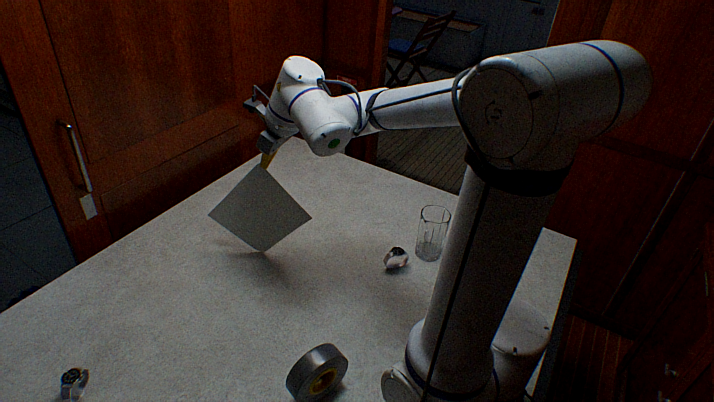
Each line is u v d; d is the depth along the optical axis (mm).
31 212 2640
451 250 634
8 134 3364
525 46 5282
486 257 588
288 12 1976
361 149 2502
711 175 1663
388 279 1391
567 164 513
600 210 1961
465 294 638
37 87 1149
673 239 1853
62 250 2402
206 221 1558
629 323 2144
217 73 1676
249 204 1334
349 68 2289
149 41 1383
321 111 957
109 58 1289
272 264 1410
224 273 1364
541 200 530
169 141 1597
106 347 1125
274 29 1937
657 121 1681
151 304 1247
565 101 446
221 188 1724
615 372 1886
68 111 1243
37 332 1144
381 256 1474
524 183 507
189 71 1559
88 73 1251
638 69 516
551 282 1426
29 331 1144
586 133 497
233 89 1780
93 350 1115
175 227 1521
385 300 1320
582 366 2025
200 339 1166
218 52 1643
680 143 1674
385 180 1848
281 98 1027
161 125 1537
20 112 1139
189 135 1670
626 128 1751
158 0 1359
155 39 1398
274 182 1261
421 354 769
